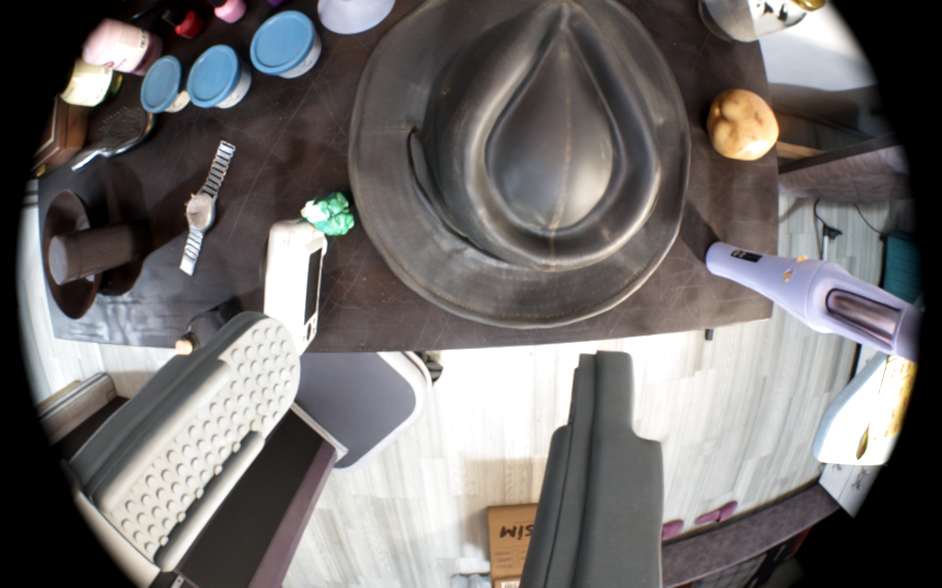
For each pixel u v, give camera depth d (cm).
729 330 125.0
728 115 30.7
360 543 143.8
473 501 137.8
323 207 32.5
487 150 25.9
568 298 38.7
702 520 142.3
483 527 140.9
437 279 38.5
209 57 30.6
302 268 31.6
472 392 128.4
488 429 131.2
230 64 31.0
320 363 100.0
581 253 27.8
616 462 5.0
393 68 34.3
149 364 128.0
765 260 28.7
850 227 116.8
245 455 8.2
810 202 115.3
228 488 7.4
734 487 140.9
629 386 6.6
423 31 33.8
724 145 32.3
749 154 31.6
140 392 6.5
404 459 133.8
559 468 5.3
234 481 7.7
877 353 35.9
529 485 136.4
